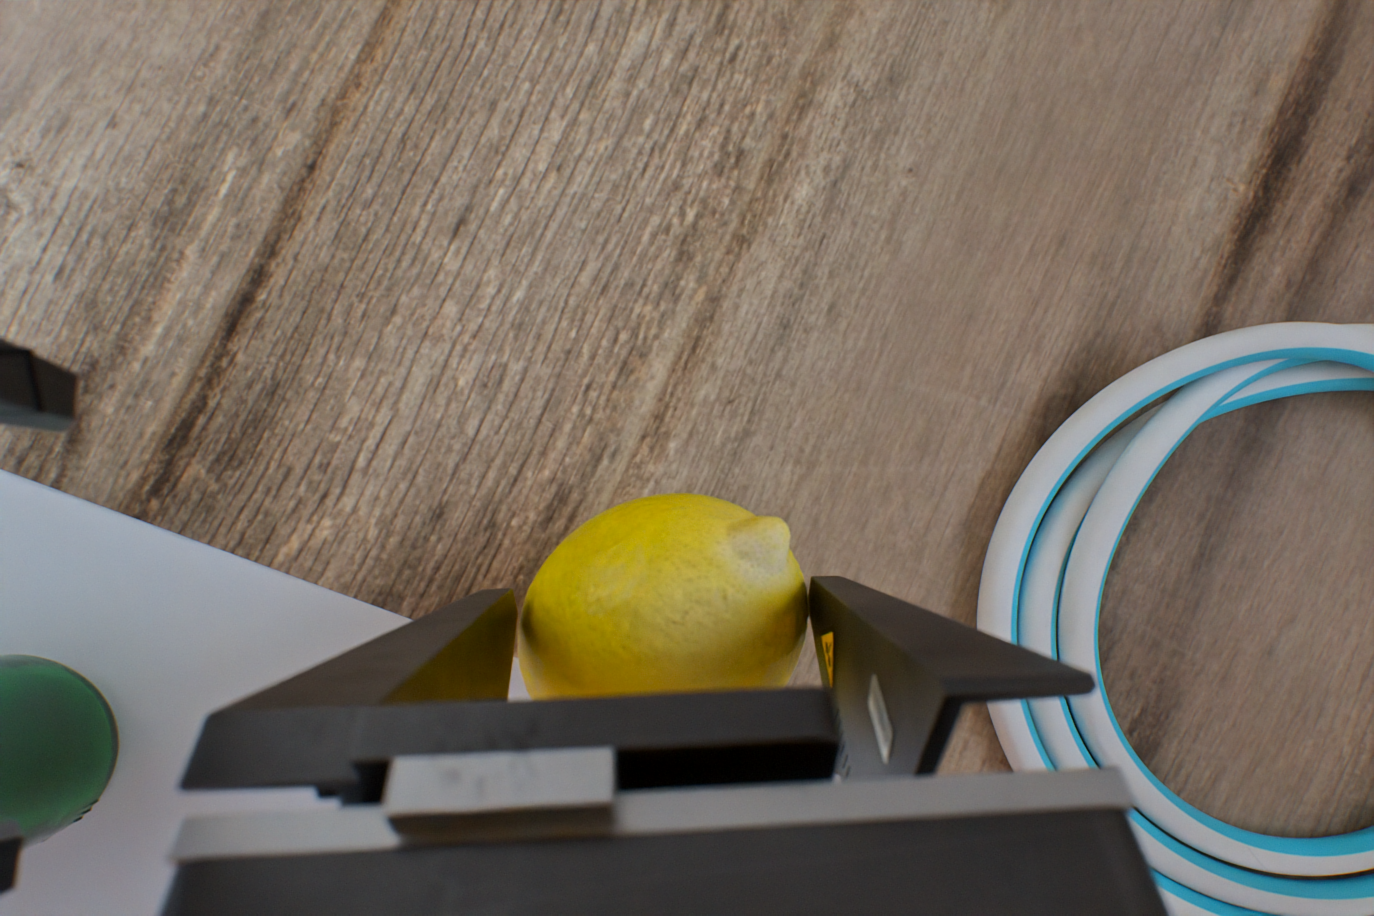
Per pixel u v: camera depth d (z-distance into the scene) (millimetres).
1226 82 289
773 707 100
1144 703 277
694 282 271
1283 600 282
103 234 256
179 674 253
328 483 258
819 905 89
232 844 92
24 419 113
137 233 257
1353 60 293
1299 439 285
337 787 98
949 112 280
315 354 260
